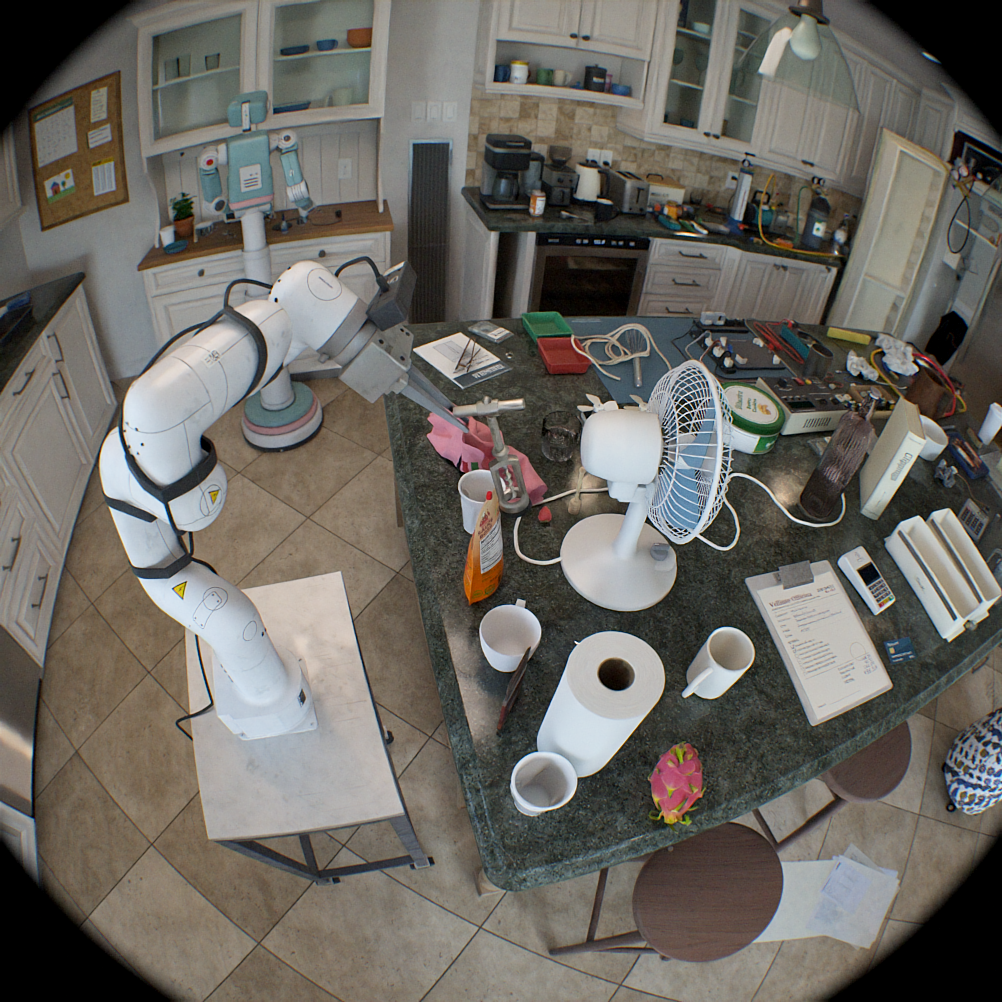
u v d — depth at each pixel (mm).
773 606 923
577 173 2462
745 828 855
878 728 749
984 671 1745
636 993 992
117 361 2724
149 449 400
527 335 1516
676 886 778
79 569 1839
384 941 1100
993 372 2076
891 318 2704
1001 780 1045
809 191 2986
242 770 683
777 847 1105
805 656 847
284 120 1900
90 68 1440
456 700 786
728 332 1666
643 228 2377
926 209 2159
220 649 586
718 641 806
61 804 1141
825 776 933
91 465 2114
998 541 1094
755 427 1182
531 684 806
